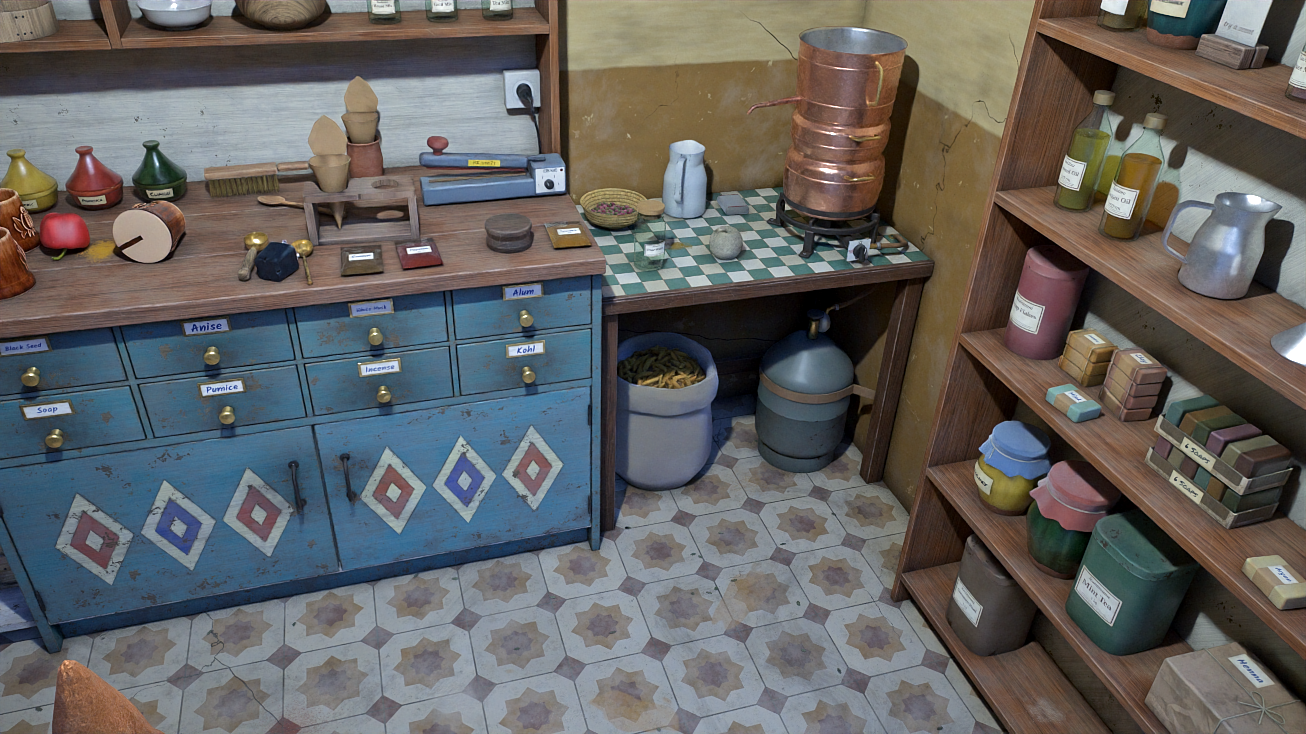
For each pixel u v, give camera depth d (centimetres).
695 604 229.4
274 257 179.4
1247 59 134.2
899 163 240.6
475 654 214.6
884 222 249.1
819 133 217.2
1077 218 164.9
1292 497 146.1
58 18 195.3
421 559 233.2
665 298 213.5
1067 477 175.7
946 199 223.3
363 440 205.3
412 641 217.1
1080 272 173.1
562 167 216.3
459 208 212.9
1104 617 165.5
